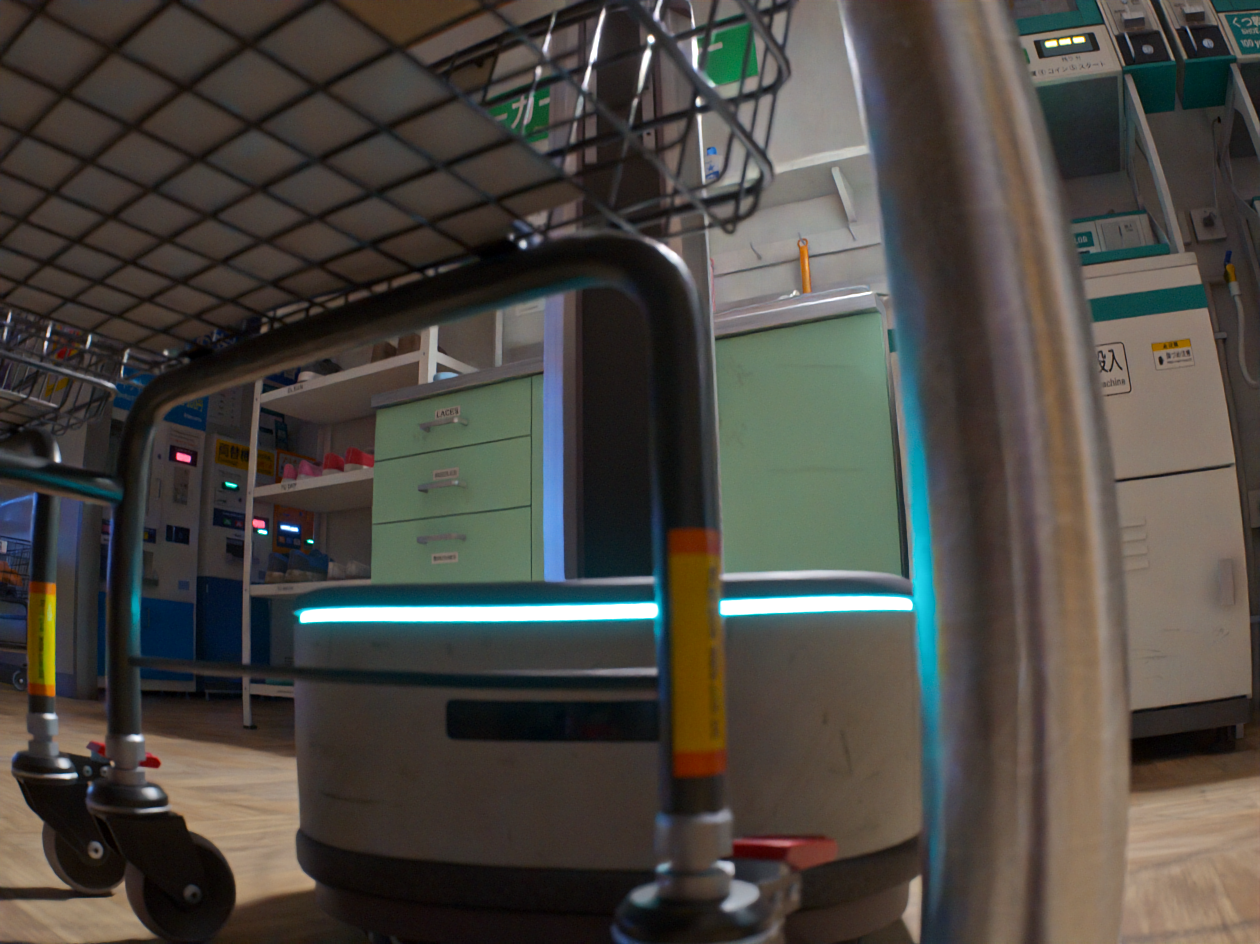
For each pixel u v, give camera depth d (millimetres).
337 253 413
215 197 347
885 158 332
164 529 3916
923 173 313
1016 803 257
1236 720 1084
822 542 1564
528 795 488
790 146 2344
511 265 395
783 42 424
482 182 358
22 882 549
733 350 1712
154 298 435
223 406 4714
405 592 523
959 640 282
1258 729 1253
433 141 324
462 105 302
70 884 549
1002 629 272
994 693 269
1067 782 253
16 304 424
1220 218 1738
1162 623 1172
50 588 596
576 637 504
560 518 810
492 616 518
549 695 499
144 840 483
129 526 530
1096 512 275
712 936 284
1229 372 1709
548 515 827
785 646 490
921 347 310
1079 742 256
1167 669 1154
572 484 812
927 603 301
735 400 1692
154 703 3308
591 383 829
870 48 340
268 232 384
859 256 2198
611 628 503
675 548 333
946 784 278
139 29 227
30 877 569
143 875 480
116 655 508
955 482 292
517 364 1921
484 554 1897
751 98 440
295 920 603
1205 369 1197
